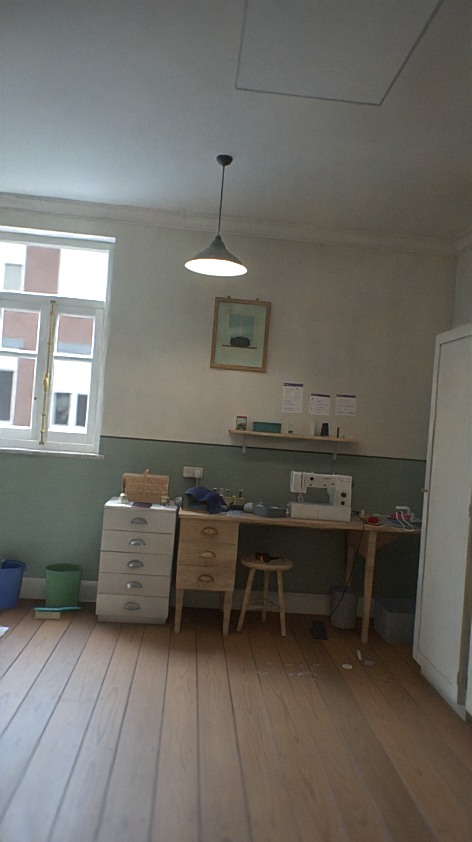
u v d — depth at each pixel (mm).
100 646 3506
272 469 4438
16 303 4447
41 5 2261
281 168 3469
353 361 4483
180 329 4391
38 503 4316
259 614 4331
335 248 4475
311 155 3280
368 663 3536
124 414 4361
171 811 2088
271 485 4437
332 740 2647
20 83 2803
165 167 3581
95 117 3056
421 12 2139
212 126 3049
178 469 4388
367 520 4059
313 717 2843
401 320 4510
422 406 4520
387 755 2563
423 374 4521
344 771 2415
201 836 1976
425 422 4521
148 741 2521
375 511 4492
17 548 4305
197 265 3479
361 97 2689
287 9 2172
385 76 2523
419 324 4519
